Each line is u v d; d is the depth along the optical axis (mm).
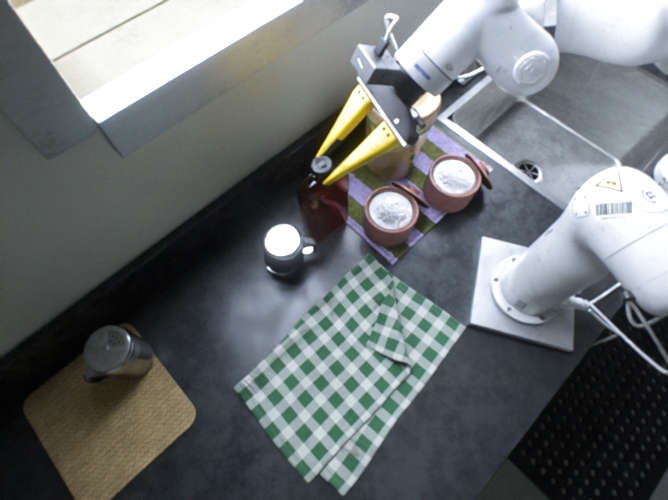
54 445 631
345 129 590
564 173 1143
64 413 651
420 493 608
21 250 507
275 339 707
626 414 1473
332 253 777
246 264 767
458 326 716
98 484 608
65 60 482
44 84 385
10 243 489
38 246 521
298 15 543
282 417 650
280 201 826
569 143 1189
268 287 747
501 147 1182
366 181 843
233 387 672
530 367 687
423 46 481
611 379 1534
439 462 626
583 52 550
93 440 634
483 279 737
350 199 824
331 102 787
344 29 667
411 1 749
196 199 691
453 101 944
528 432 1448
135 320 720
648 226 435
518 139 1195
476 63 981
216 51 489
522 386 674
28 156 433
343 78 761
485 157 875
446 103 941
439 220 809
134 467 618
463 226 803
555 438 1440
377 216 736
